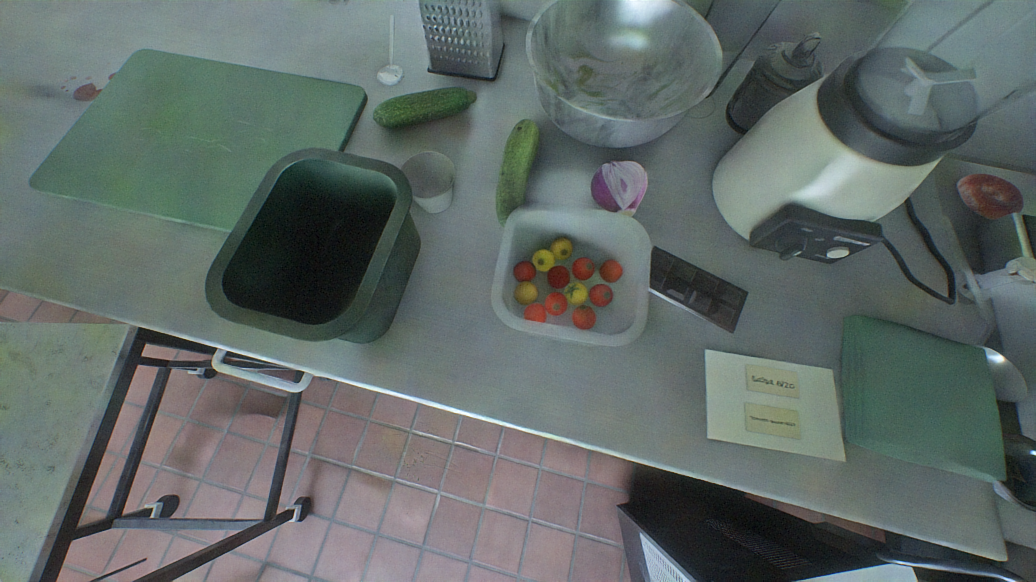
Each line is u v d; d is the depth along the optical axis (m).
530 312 0.387
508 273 0.437
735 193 0.422
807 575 0.588
